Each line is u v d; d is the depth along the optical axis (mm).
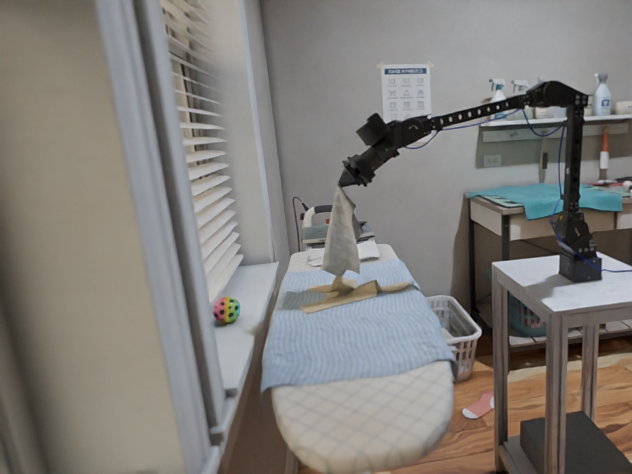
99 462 625
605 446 1484
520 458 1592
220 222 1460
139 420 623
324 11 2407
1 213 539
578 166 1286
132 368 607
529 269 1464
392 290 1205
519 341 2396
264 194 1729
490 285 2932
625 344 2649
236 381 921
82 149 541
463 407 2143
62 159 539
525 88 2699
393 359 855
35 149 532
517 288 1361
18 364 576
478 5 2547
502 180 2795
